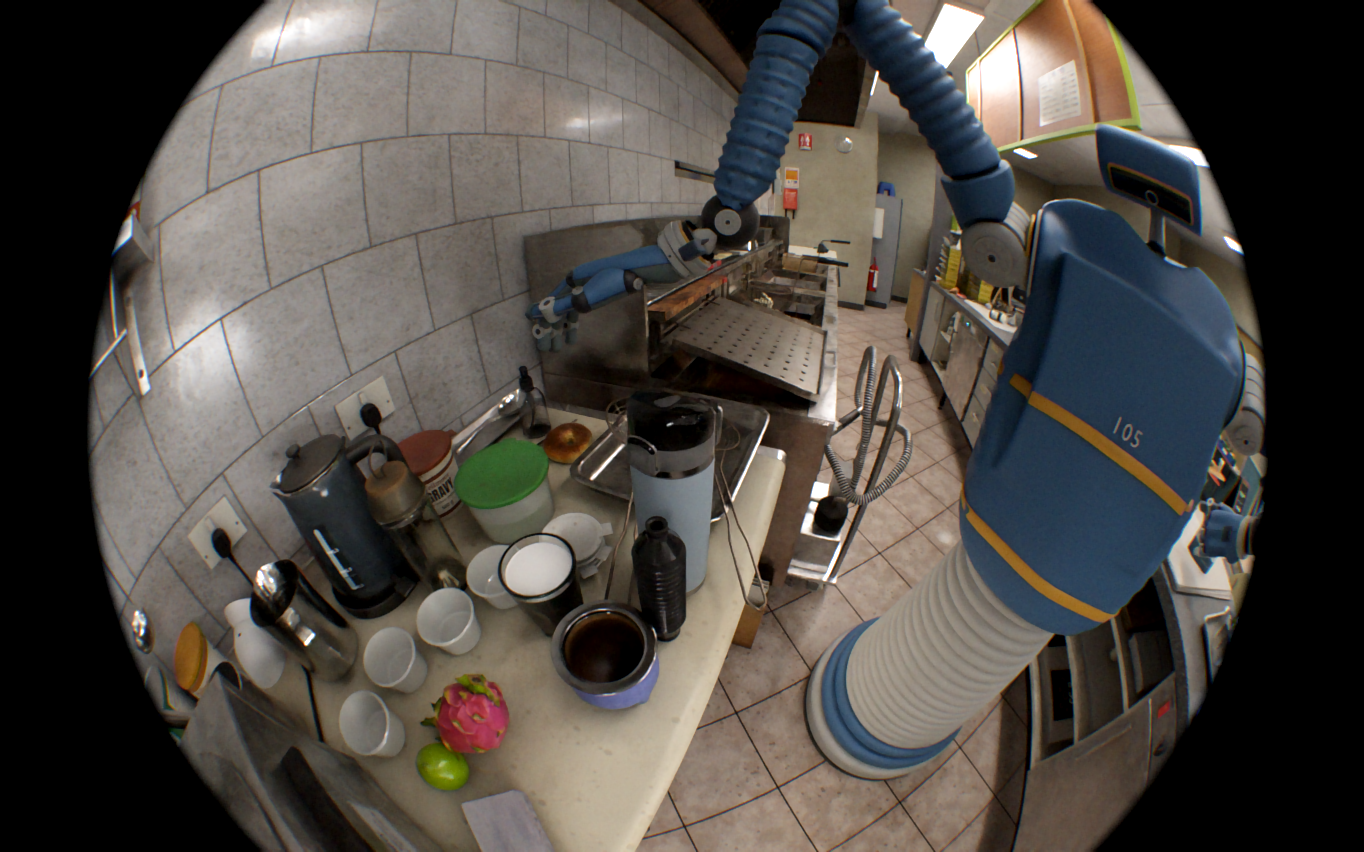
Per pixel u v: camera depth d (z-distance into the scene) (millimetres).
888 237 4507
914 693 576
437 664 322
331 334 415
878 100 2796
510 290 797
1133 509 205
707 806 694
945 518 1595
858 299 4834
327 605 286
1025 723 618
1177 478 130
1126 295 175
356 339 465
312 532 284
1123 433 218
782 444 790
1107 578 237
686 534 353
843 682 821
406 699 272
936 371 2618
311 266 341
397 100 341
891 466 1979
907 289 5520
